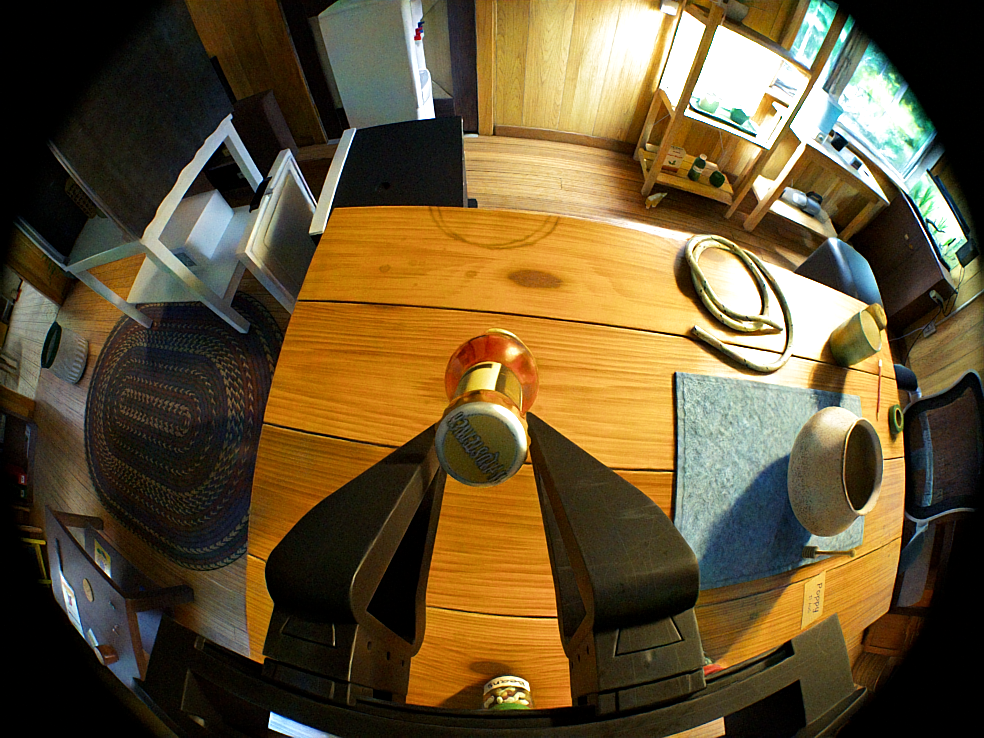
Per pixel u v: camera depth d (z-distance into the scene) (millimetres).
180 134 595
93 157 308
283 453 402
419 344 450
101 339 1281
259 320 1282
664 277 488
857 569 318
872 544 328
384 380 435
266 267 825
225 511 1027
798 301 485
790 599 323
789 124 840
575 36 1023
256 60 1022
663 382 435
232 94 1032
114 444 1071
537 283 480
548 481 85
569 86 1297
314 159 1626
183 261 1041
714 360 446
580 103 1383
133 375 1197
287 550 55
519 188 1503
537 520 383
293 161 899
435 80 1335
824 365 445
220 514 1021
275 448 404
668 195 1526
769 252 1441
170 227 997
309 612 50
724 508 376
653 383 435
